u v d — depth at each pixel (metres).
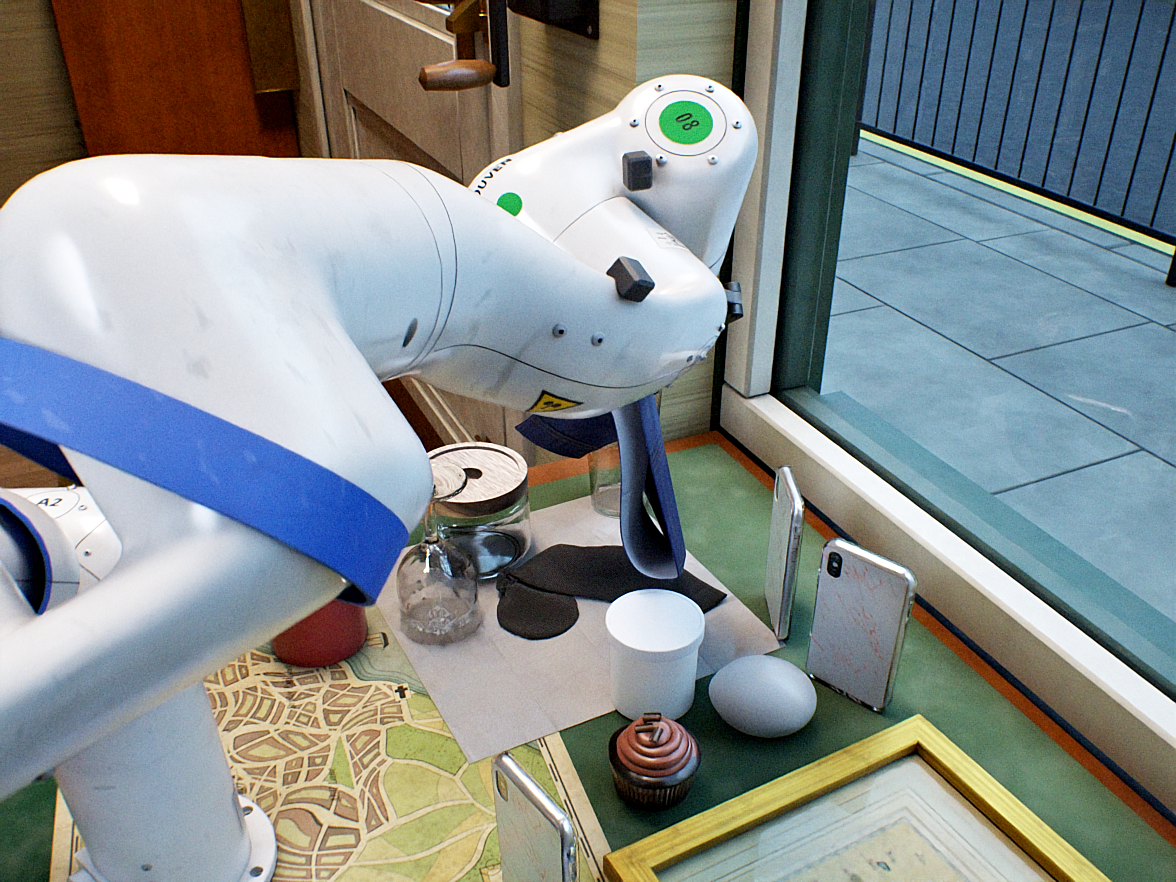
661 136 0.509
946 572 0.900
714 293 0.485
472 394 0.431
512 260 0.392
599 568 0.979
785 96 0.973
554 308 0.405
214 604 0.255
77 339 0.263
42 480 2.248
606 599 0.941
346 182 0.337
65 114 3.462
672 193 0.510
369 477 0.274
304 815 0.741
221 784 0.647
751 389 1.139
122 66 2.361
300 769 0.778
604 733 0.808
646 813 0.742
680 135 0.508
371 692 0.848
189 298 0.265
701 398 1.183
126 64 2.362
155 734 0.581
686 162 0.505
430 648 0.891
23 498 0.465
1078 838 0.717
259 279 0.278
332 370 0.280
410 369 0.383
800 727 0.782
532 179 0.498
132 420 0.256
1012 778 0.764
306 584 0.273
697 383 1.170
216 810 0.644
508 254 0.391
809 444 1.064
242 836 0.683
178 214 0.273
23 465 2.302
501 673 0.865
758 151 1.007
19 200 0.275
